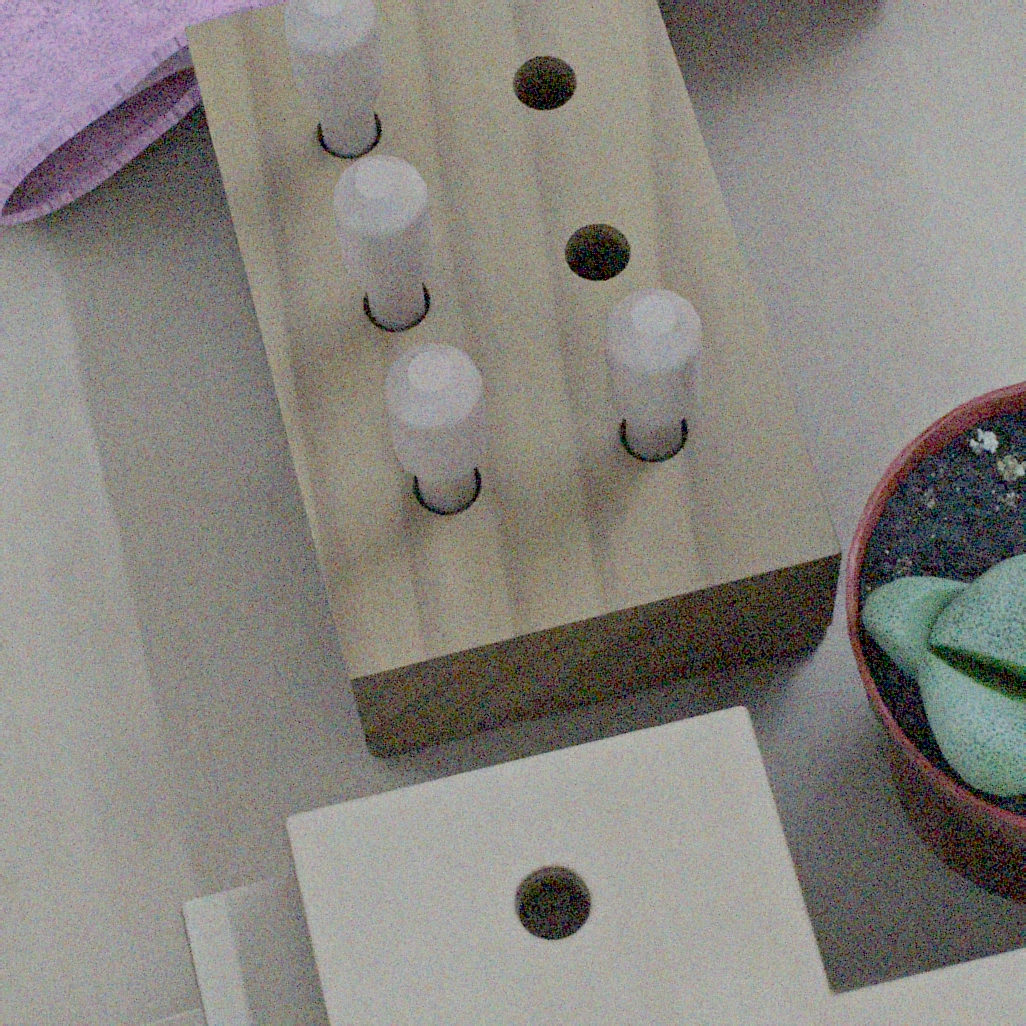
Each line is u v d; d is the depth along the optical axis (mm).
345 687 439
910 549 383
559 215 431
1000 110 475
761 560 407
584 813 366
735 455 414
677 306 387
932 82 478
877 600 373
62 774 435
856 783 429
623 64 442
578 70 442
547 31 445
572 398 419
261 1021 369
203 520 451
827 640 438
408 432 387
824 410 454
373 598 407
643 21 445
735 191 471
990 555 383
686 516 410
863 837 425
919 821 415
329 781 433
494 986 357
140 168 478
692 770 367
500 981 357
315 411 420
